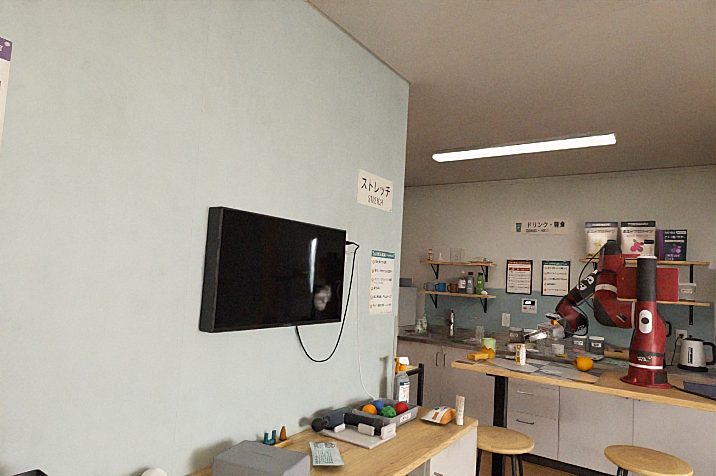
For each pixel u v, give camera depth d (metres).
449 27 1.823
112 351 1.116
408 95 2.359
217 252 1.304
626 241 3.666
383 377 2.172
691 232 3.543
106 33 1.099
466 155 3.437
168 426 1.242
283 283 1.522
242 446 1.317
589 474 3.335
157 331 1.214
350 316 1.945
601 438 3.254
